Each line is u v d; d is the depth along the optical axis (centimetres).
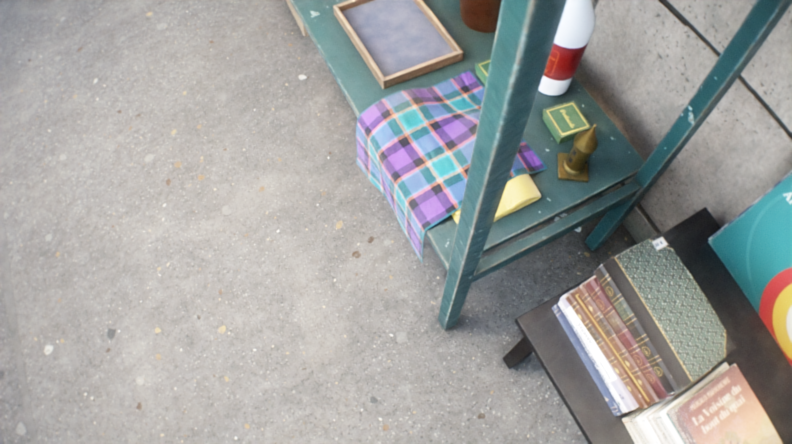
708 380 58.4
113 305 103.7
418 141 85.4
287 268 109.2
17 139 124.0
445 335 103.5
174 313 103.7
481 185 49.5
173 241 111.3
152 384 96.4
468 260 67.7
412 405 96.9
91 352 98.6
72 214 113.7
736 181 79.3
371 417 95.6
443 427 95.0
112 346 99.5
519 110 39.1
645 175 83.8
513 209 81.4
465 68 95.1
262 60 136.5
